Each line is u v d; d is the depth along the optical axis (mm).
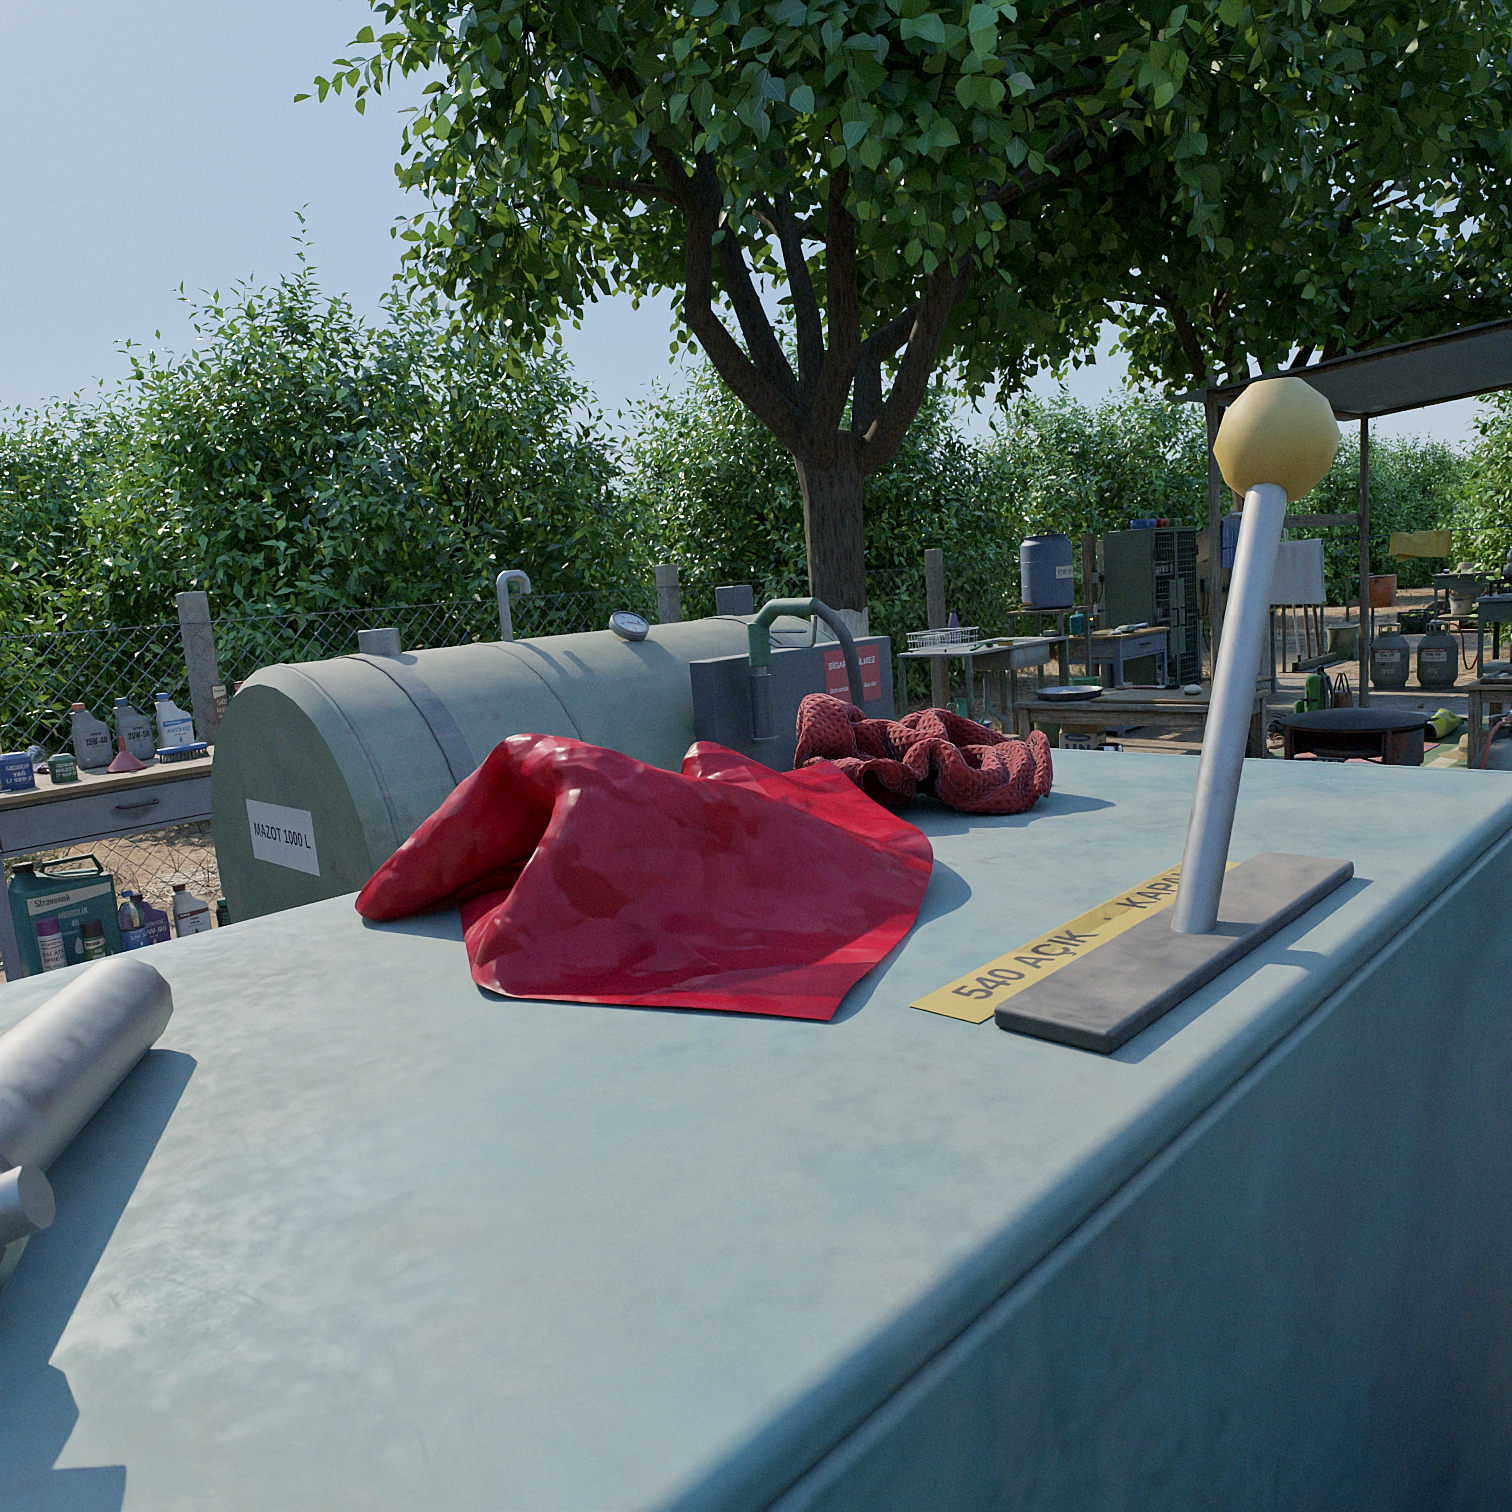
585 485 7611
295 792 2042
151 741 4005
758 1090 290
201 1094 315
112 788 3518
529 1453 172
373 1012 370
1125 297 9679
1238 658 377
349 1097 306
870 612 11115
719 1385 183
